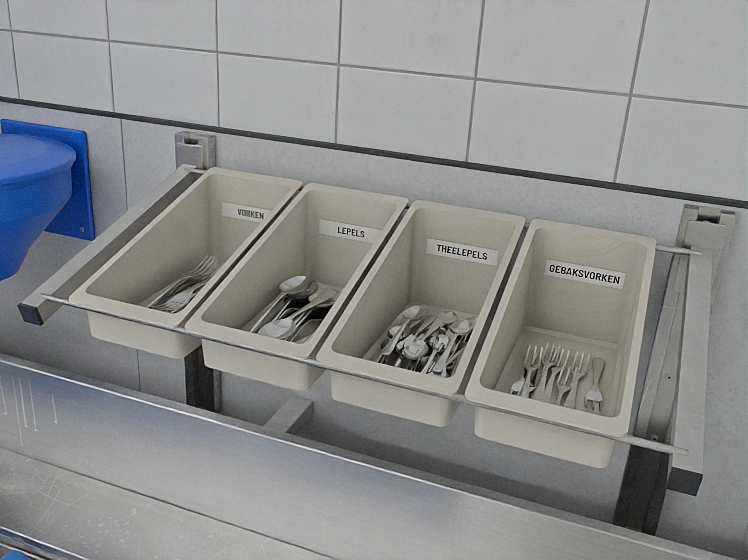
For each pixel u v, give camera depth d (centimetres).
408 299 105.9
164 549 112.9
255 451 111.7
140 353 138.0
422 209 102.0
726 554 108.9
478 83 100.1
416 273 105.3
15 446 132.2
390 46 102.8
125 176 125.8
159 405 115.9
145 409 117.1
